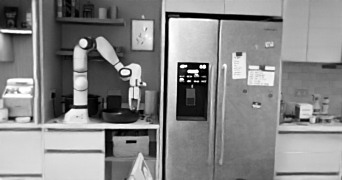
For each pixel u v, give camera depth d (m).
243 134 2.602
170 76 2.499
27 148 2.589
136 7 3.136
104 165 2.662
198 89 2.642
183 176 2.592
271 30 2.535
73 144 2.620
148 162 3.296
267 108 2.598
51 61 2.764
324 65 3.309
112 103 2.954
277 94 2.593
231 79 2.546
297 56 2.982
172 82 2.506
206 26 2.485
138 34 3.153
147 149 2.752
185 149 2.571
